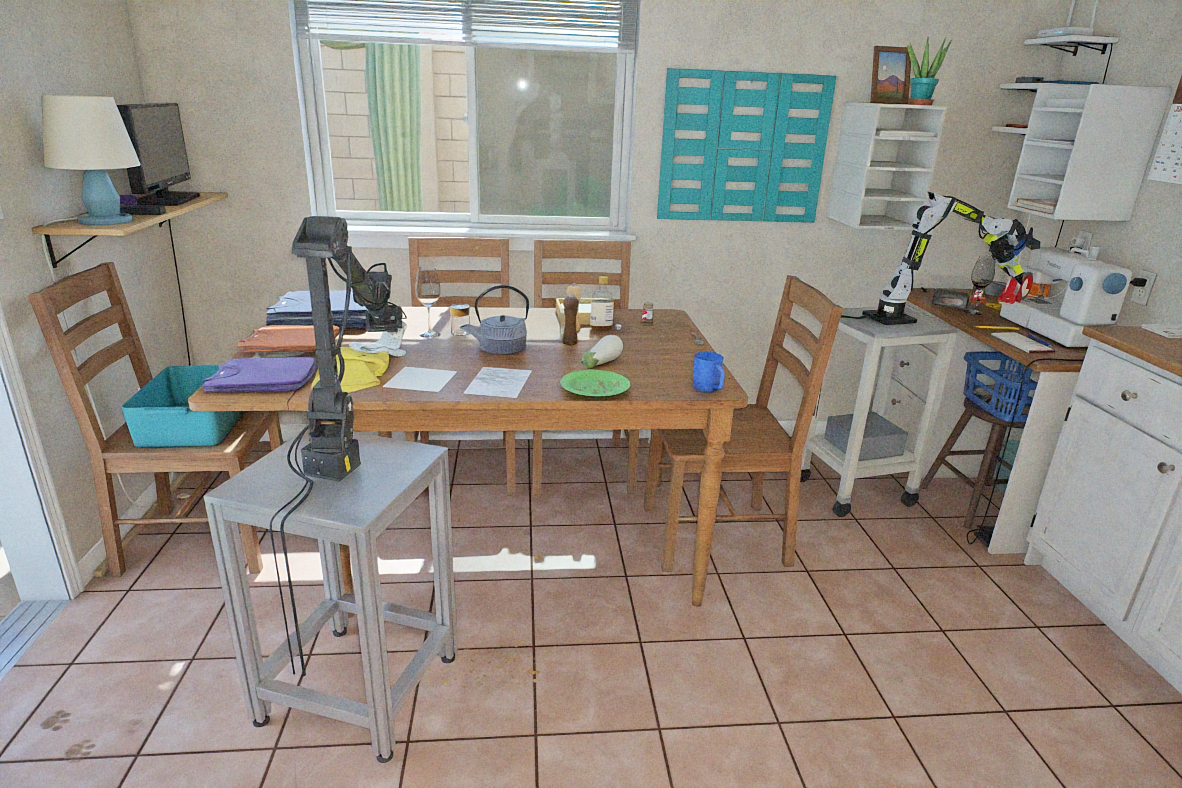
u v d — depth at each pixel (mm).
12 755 1730
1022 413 2749
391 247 2989
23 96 2041
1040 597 2439
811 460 3304
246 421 2424
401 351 2233
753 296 3235
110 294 2362
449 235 2974
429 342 2341
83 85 2322
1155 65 2524
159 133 2508
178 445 2234
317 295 1554
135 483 2628
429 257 3031
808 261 3196
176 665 2013
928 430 2811
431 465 1747
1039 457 2514
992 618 2330
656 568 2508
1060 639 2249
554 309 2748
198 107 2729
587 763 1770
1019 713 1968
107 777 1686
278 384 1920
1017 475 2535
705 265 3158
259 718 1812
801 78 2876
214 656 2050
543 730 1856
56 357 2059
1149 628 2052
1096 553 2251
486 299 3030
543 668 2055
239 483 1624
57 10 2192
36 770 1696
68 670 1982
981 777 1775
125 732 1803
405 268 3039
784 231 3132
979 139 3056
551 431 3391
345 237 1614
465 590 2360
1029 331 2715
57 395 2187
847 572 2528
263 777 1703
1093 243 2799
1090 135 2495
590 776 1737
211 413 2205
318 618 2009
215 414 2217
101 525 2279
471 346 2321
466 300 3029
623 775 1743
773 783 1738
